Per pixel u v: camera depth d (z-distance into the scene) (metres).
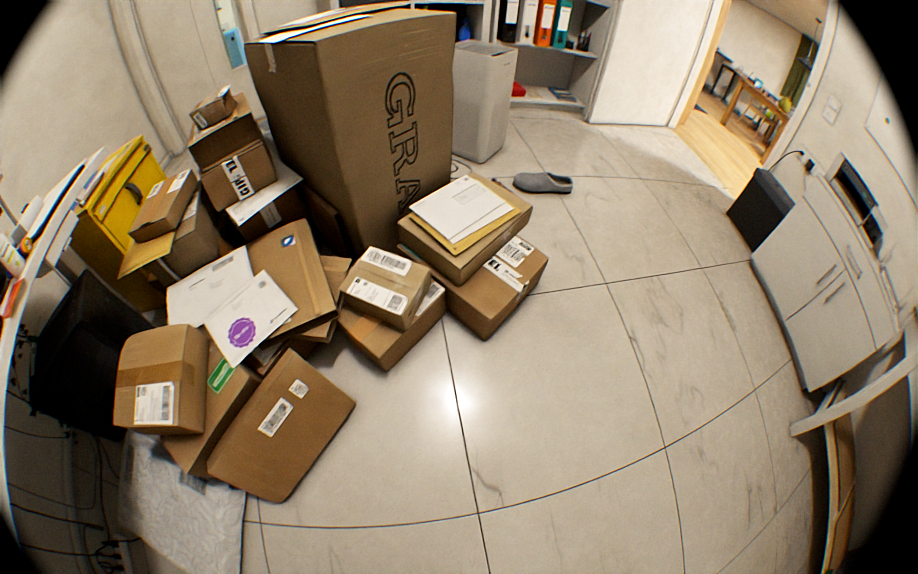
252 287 0.681
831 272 0.519
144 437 0.615
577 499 0.641
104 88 0.673
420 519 0.626
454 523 0.622
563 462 0.698
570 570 0.532
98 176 0.519
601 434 0.732
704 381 0.790
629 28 1.041
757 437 0.648
